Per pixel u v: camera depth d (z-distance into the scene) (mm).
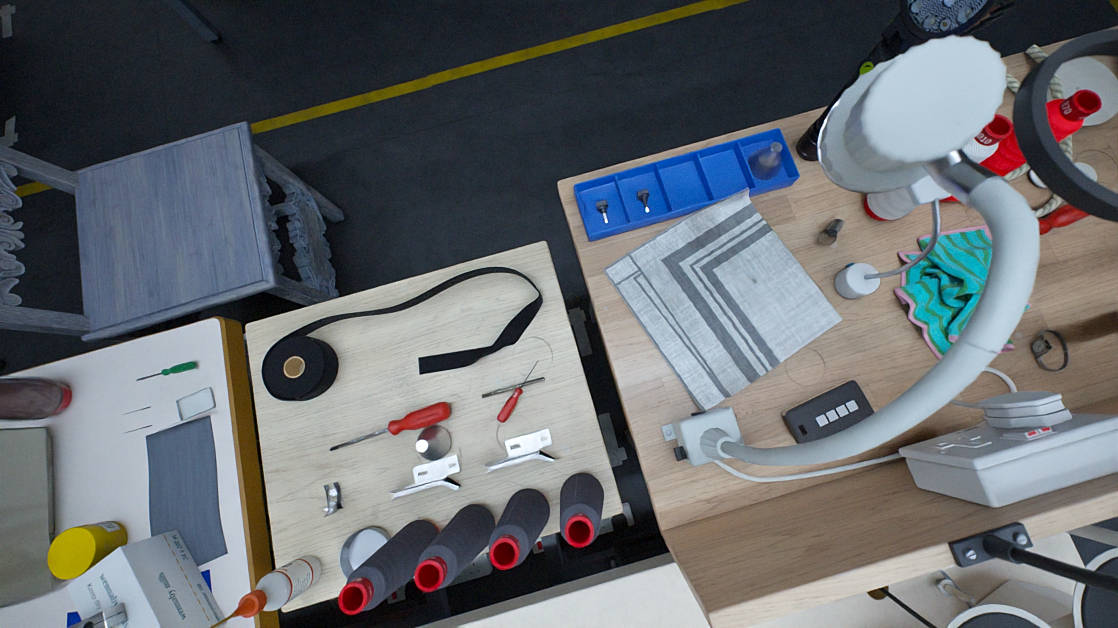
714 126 1487
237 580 528
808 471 507
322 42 1612
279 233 1465
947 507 357
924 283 525
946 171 212
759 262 553
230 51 1618
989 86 176
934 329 528
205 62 1613
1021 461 337
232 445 561
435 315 601
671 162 575
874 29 1540
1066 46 195
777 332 535
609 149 1484
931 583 515
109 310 945
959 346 179
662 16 1581
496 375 582
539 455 523
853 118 225
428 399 579
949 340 525
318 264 1208
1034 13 1530
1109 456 335
